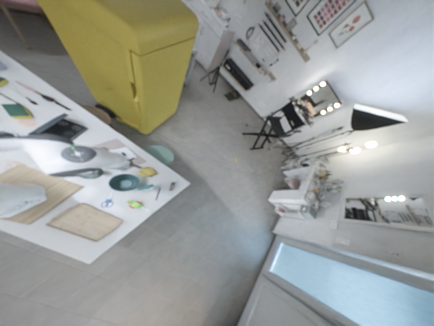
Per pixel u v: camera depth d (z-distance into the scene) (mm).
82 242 718
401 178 1842
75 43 848
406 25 1512
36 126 751
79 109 877
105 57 865
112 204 824
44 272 1047
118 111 1454
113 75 986
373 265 1356
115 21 651
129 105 1274
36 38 1440
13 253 999
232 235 2011
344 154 3089
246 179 2502
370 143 2463
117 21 650
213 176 2133
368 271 1358
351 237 1604
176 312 1404
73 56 945
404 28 1531
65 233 696
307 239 1908
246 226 2195
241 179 2435
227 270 1818
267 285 1848
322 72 2154
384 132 2398
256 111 3269
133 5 709
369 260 1426
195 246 1689
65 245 684
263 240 2300
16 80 761
